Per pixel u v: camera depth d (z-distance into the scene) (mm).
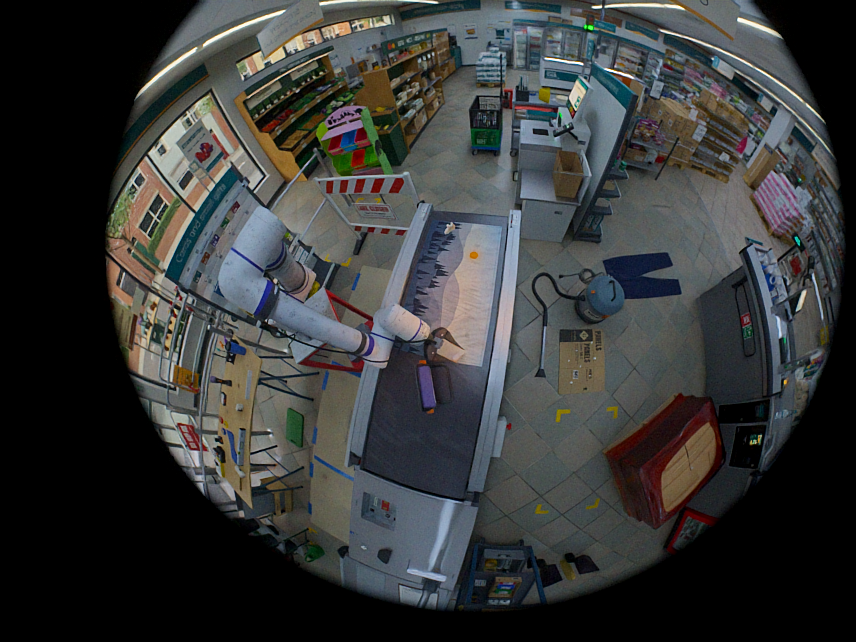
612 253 2039
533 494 903
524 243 2182
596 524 564
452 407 751
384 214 1808
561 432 1206
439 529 378
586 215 1808
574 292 1857
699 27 1387
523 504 852
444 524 399
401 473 563
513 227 1212
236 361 852
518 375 1514
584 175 1425
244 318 1102
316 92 3117
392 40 1945
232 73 1270
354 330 649
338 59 3569
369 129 2152
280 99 2498
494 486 984
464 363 856
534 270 2012
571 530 584
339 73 3744
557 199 1685
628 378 1358
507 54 6273
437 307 1006
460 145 3255
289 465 872
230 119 1668
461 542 326
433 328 950
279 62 2104
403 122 3015
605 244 2105
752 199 2335
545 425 1259
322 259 2239
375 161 2463
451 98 4595
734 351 868
